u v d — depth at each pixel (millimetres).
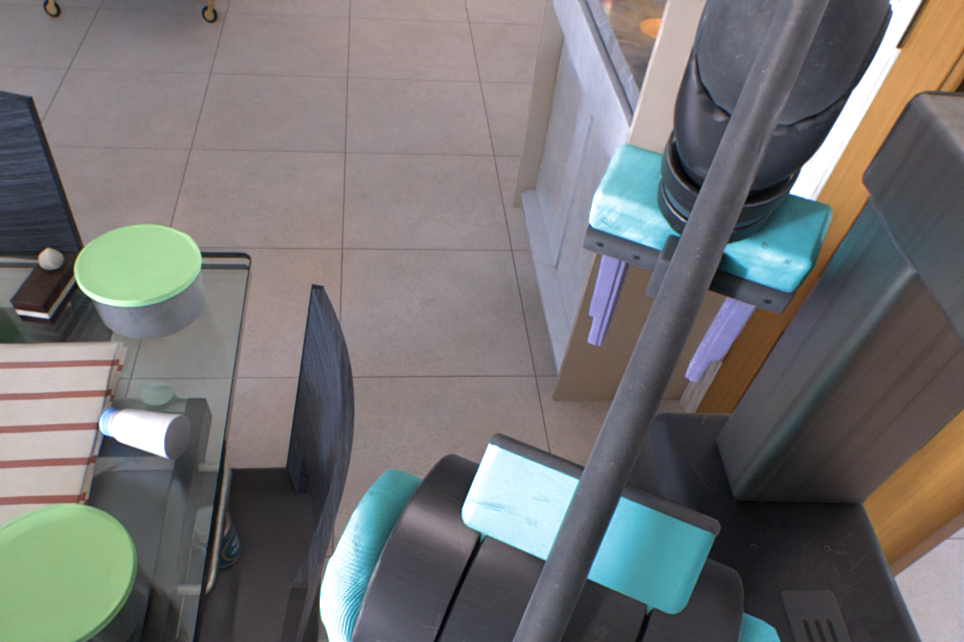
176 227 2379
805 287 1465
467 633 252
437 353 2111
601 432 231
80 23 3179
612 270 461
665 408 2039
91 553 745
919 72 1145
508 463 261
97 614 707
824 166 1381
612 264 456
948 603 1723
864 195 1281
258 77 2997
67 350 1019
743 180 222
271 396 1973
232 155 2647
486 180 2656
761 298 408
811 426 422
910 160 321
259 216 2442
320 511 962
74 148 2610
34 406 958
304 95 2935
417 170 2666
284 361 2053
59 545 748
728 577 268
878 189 342
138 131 2702
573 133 2000
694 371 525
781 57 220
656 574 249
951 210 296
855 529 485
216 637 1083
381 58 3164
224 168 2595
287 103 2889
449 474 282
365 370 2052
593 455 230
